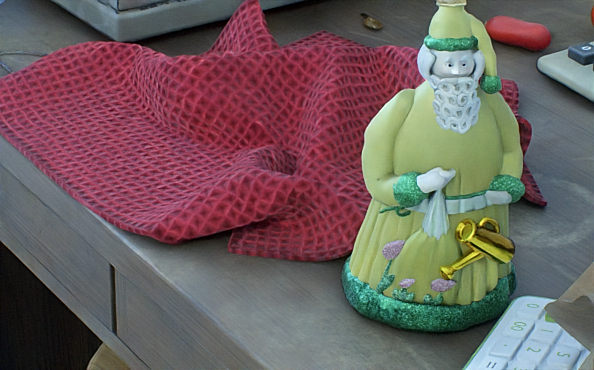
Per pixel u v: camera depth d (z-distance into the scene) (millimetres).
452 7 735
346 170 920
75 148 945
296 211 857
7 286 1581
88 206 888
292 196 846
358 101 964
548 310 711
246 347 775
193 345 908
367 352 773
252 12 1018
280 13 1138
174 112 954
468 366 745
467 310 781
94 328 1024
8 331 1603
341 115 941
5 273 1574
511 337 762
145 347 962
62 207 915
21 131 963
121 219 872
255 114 946
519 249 860
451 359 769
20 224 1080
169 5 1074
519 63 1071
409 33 1111
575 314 692
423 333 788
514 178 762
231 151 945
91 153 940
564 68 1033
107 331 1008
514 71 1060
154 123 976
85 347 1663
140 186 907
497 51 1088
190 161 933
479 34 740
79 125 971
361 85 974
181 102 949
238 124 942
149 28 1071
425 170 750
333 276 832
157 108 970
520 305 790
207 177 917
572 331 715
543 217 891
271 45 1001
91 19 1084
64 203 911
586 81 1016
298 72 971
